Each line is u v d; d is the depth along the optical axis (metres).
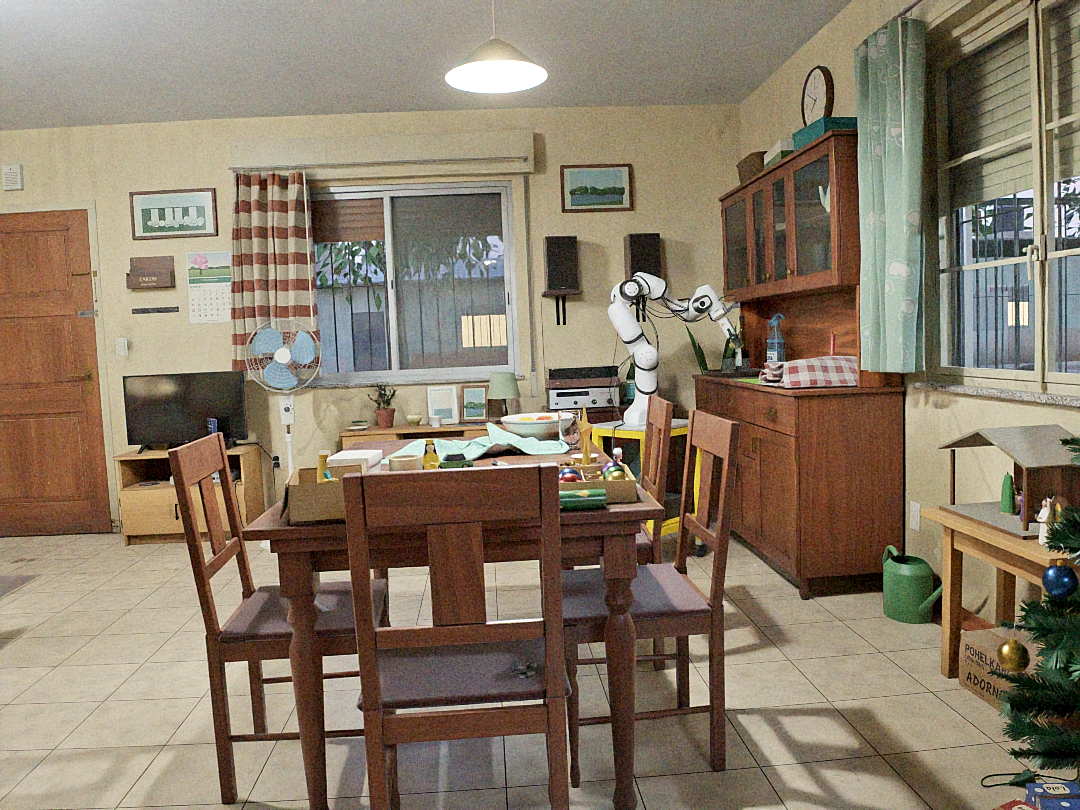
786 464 3.408
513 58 2.249
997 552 2.262
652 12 3.647
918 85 2.800
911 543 3.305
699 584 3.641
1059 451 2.180
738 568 3.859
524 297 5.216
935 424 3.087
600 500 1.744
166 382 4.851
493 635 1.510
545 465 1.453
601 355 5.275
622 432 3.913
